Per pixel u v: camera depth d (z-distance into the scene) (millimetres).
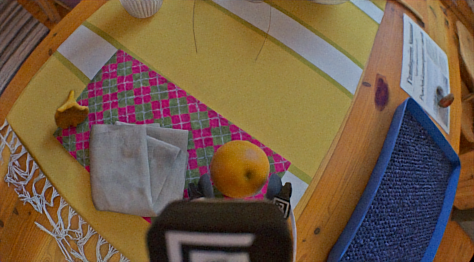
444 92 411
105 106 323
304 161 343
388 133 369
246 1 416
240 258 74
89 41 354
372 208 316
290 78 378
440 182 349
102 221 282
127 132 298
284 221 81
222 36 385
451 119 427
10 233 243
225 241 74
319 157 347
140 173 283
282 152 342
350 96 386
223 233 74
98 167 275
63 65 336
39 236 256
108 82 334
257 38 392
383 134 378
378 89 403
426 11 554
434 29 529
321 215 325
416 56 457
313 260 304
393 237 306
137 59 354
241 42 386
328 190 337
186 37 376
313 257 305
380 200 323
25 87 315
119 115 322
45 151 294
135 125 304
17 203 262
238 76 367
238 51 380
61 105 317
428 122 362
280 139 347
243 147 271
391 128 366
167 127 327
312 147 350
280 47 393
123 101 329
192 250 75
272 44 393
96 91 327
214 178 273
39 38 1107
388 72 422
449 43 532
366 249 298
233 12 403
